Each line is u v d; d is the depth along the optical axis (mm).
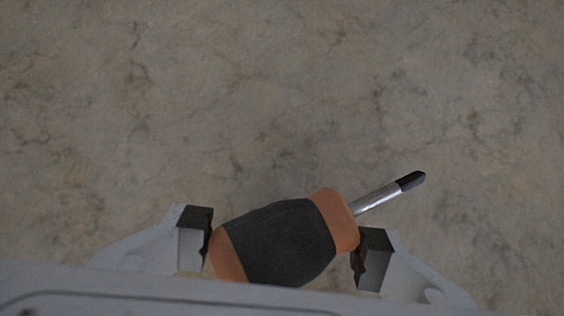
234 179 149
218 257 110
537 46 169
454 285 103
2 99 150
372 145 155
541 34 171
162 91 155
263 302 76
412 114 159
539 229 152
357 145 155
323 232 117
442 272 146
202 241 114
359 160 153
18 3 159
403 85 162
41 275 74
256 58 160
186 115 153
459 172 155
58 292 70
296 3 167
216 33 162
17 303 67
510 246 150
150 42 159
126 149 149
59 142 148
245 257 107
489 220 151
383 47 165
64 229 141
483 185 154
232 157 151
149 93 154
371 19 167
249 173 150
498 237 150
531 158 158
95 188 145
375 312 78
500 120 161
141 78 155
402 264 113
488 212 152
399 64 163
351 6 168
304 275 112
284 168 151
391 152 155
